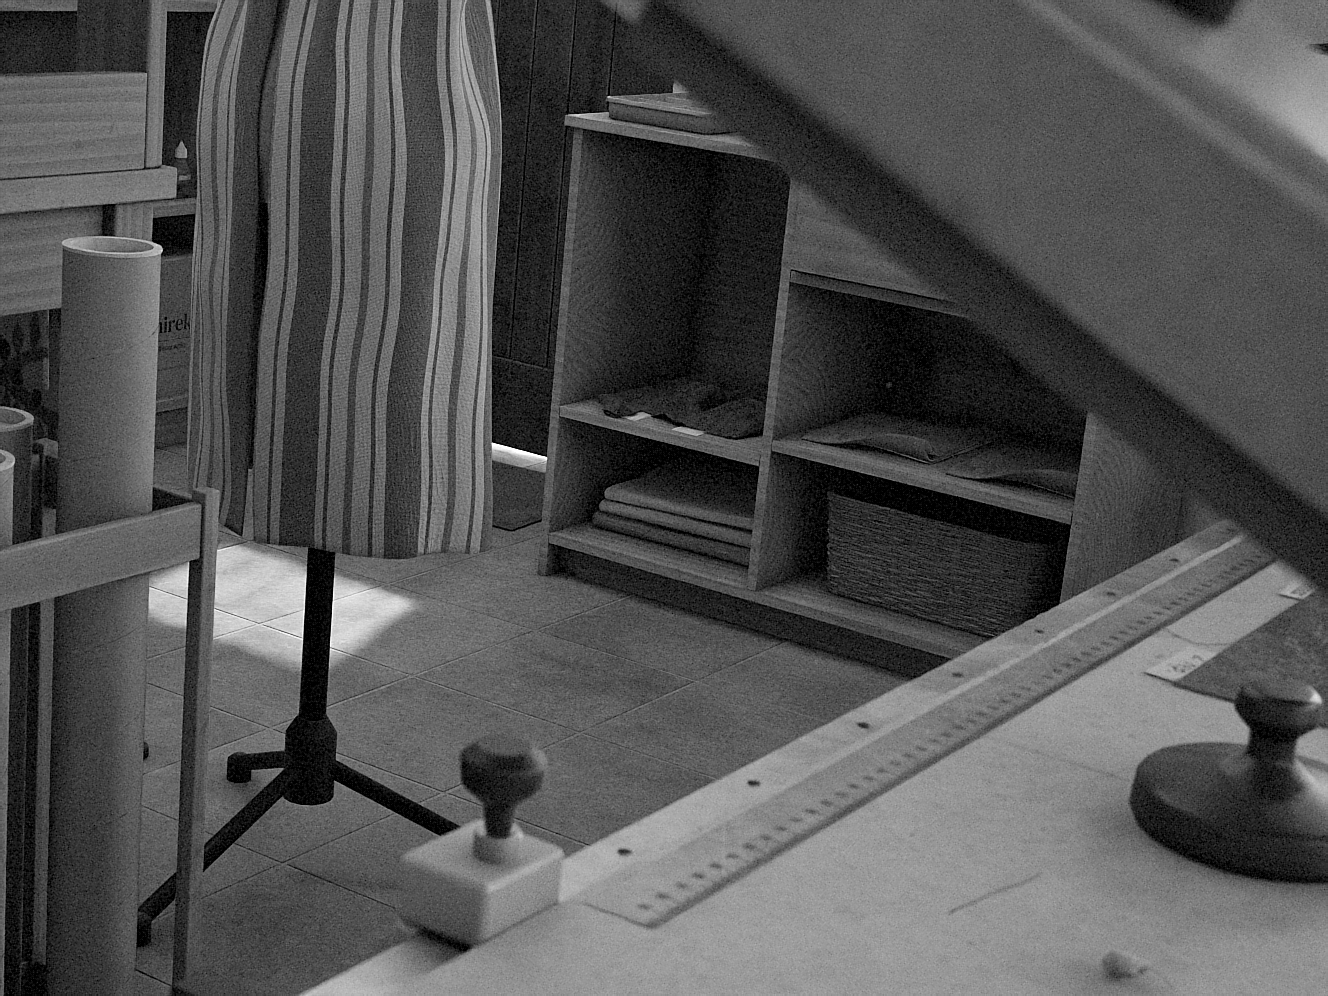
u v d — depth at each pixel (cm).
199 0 425.3
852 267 344.4
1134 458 345.0
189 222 456.6
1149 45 22.5
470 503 248.6
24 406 244.0
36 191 203.6
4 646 185.9
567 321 377.7
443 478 246.3
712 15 24.9
